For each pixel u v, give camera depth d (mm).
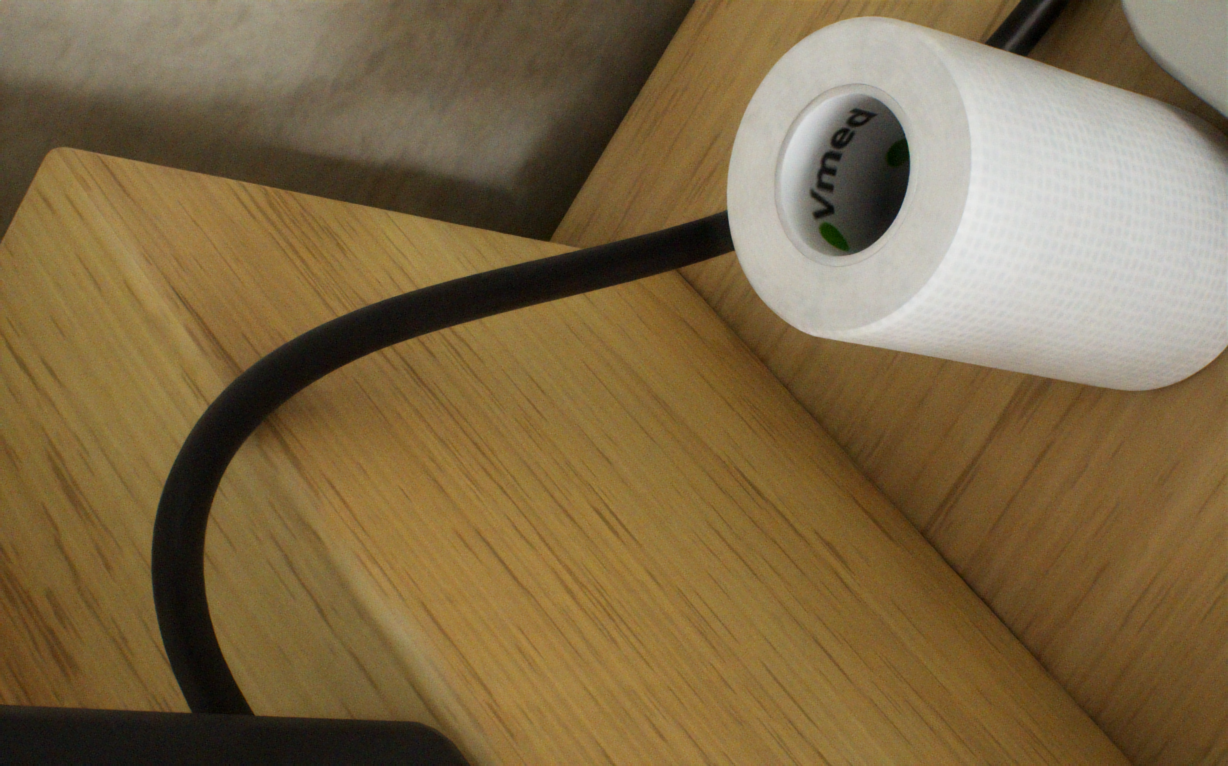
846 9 490
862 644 415
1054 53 458
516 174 548
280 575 365
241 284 406
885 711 400
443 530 376
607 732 353
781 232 394
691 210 509
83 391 400
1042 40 460
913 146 379
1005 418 457
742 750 368
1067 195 386
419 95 521
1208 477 429
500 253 469
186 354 384
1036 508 450
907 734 397
